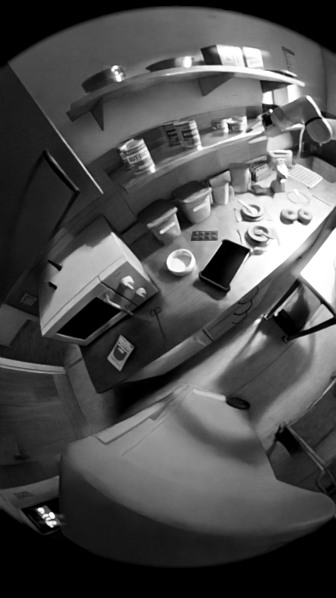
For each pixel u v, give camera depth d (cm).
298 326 96.3
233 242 67.1
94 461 18.5
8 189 17.6
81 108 19.9
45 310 51.7
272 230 67.4
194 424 56.9
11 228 23.7
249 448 40.8
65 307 48.6
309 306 98.0
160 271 75.9
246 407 94.7
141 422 46.5
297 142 84.1
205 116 50.7
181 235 81.4
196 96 39.8
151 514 8.0
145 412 54.4
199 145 44.8
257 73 17.6
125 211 75.0
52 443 74.3
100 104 22.0
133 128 44.6
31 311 78.7
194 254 74.4
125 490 13.0
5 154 11.9
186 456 32.0
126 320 70.6
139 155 38.7
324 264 56.0
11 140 10.6
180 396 89.4
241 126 42.0
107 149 46.9
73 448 19.4
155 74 16.5
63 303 49.5
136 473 19.3
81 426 121.1
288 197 73.4
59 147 19.1
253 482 18.7
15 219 23.2
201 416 71.2
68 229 63.6
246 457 34.2
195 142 43.0
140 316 69.4
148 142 52.8
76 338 61.3
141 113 40.1
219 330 102.5
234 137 44.2
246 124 51.6
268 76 18.5
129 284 53.4
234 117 46.2
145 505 10.1
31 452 48.0
